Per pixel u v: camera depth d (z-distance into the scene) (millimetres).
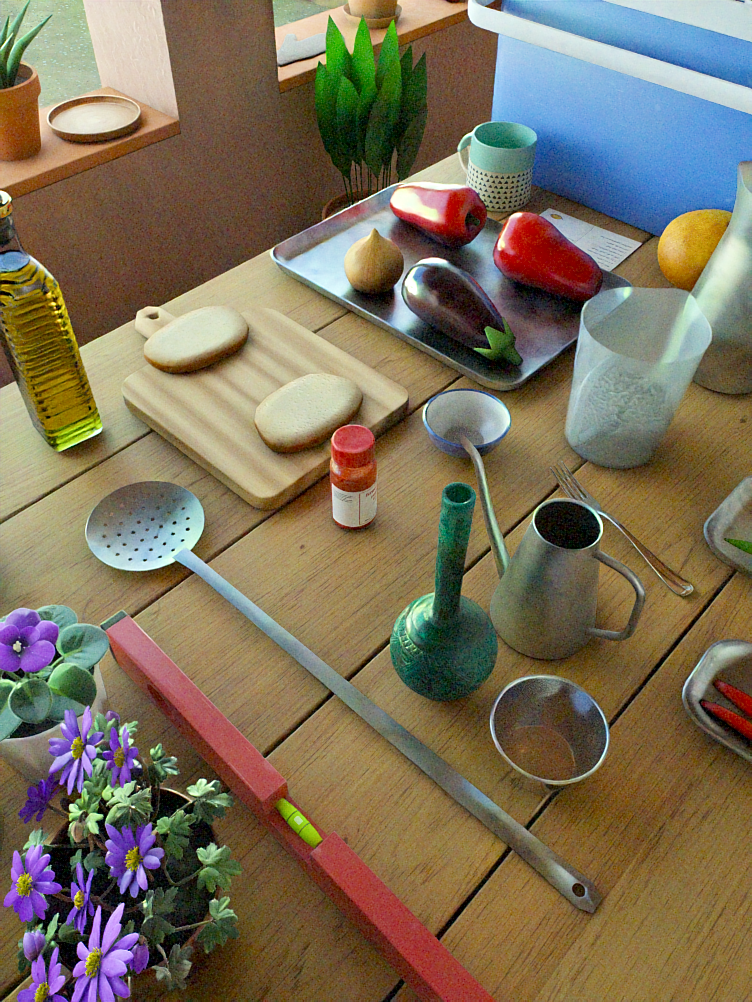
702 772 634
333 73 1979
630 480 839
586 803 617
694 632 719
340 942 551
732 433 888
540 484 835
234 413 870
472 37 2437
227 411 872
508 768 611
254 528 798
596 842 597
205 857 472
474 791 615
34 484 828
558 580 638
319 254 1108
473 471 846
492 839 597
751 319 848
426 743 646
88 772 455
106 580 749
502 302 1038
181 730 638
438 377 946
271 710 664
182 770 630
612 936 556
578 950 550
